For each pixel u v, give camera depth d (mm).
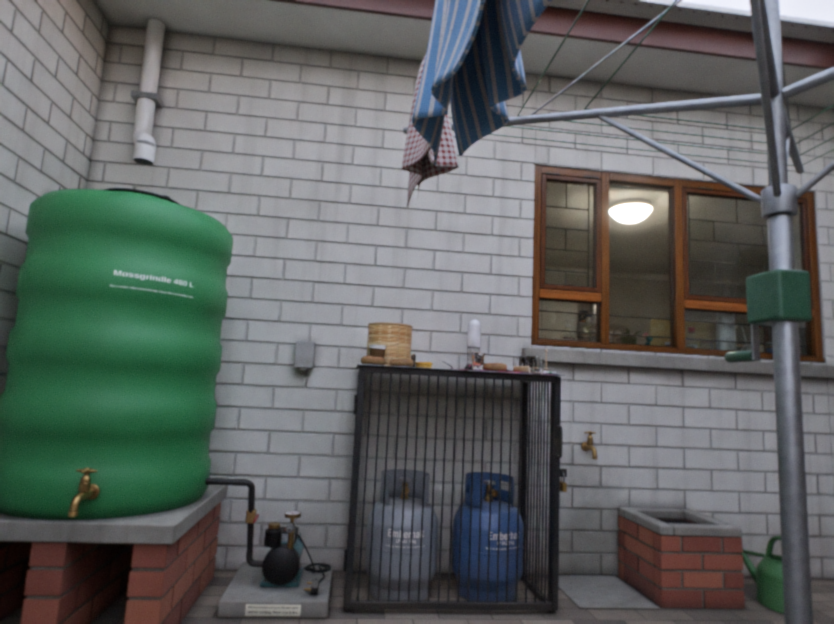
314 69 2818
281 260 2664
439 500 2596
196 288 1974
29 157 2147
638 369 2800
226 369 2565
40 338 1752
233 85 2757
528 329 2761
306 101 2790
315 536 2509
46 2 2191
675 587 2284
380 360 2188
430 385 2665
